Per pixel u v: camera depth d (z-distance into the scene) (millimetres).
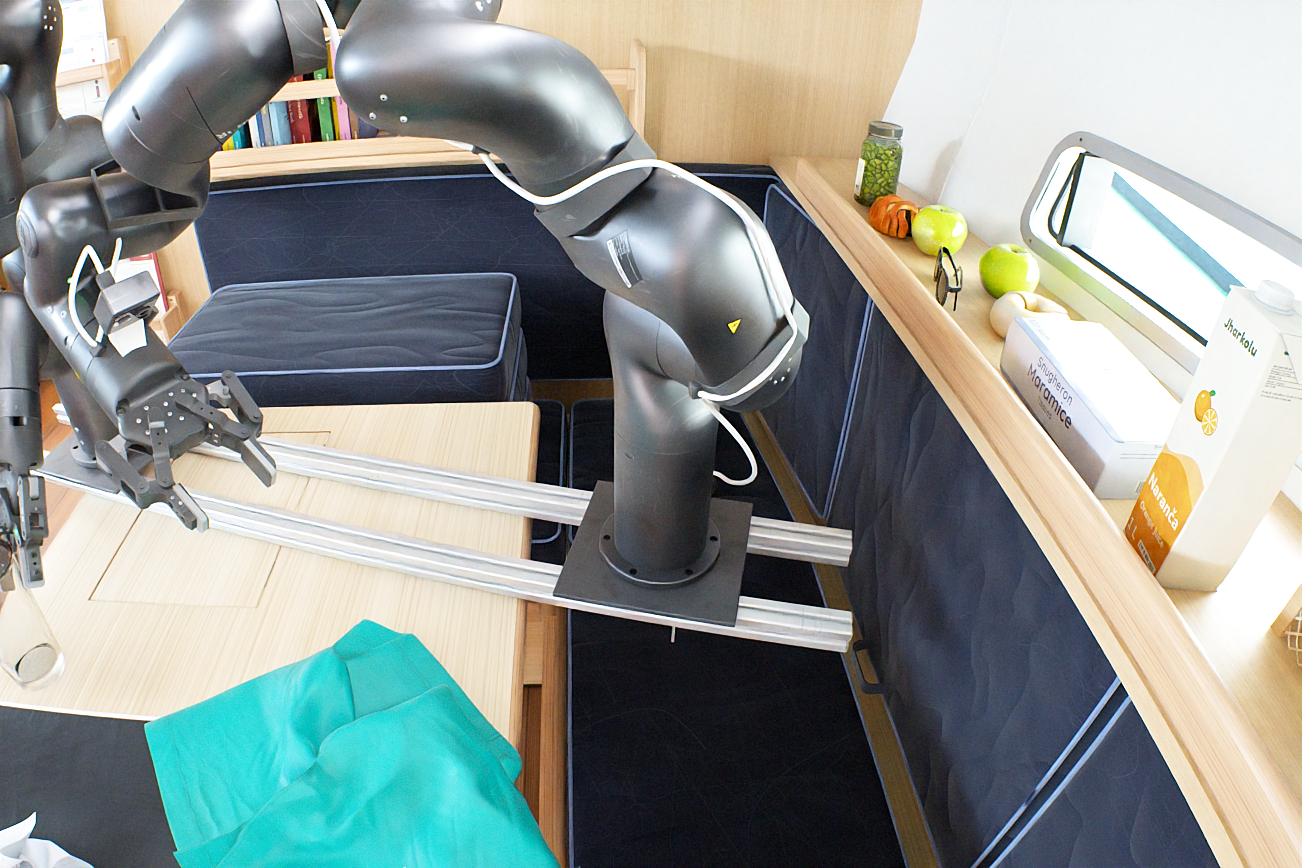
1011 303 813
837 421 1164
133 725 577
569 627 1108
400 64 350
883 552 963
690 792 881
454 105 374
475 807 531
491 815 531
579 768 911
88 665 627
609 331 616
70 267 488
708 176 1384
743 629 717
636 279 469
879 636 974
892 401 934
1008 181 1048
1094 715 521
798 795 878
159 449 501
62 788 510
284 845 499
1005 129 1061
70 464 829
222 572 752
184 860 459
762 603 722
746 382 529
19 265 668
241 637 683
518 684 671
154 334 543
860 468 1063
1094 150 880
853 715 987
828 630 696
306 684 594
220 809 524
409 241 1393
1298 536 545
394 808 528
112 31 1138
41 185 459
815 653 1075
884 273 884
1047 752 578
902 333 838
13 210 561
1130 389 620
